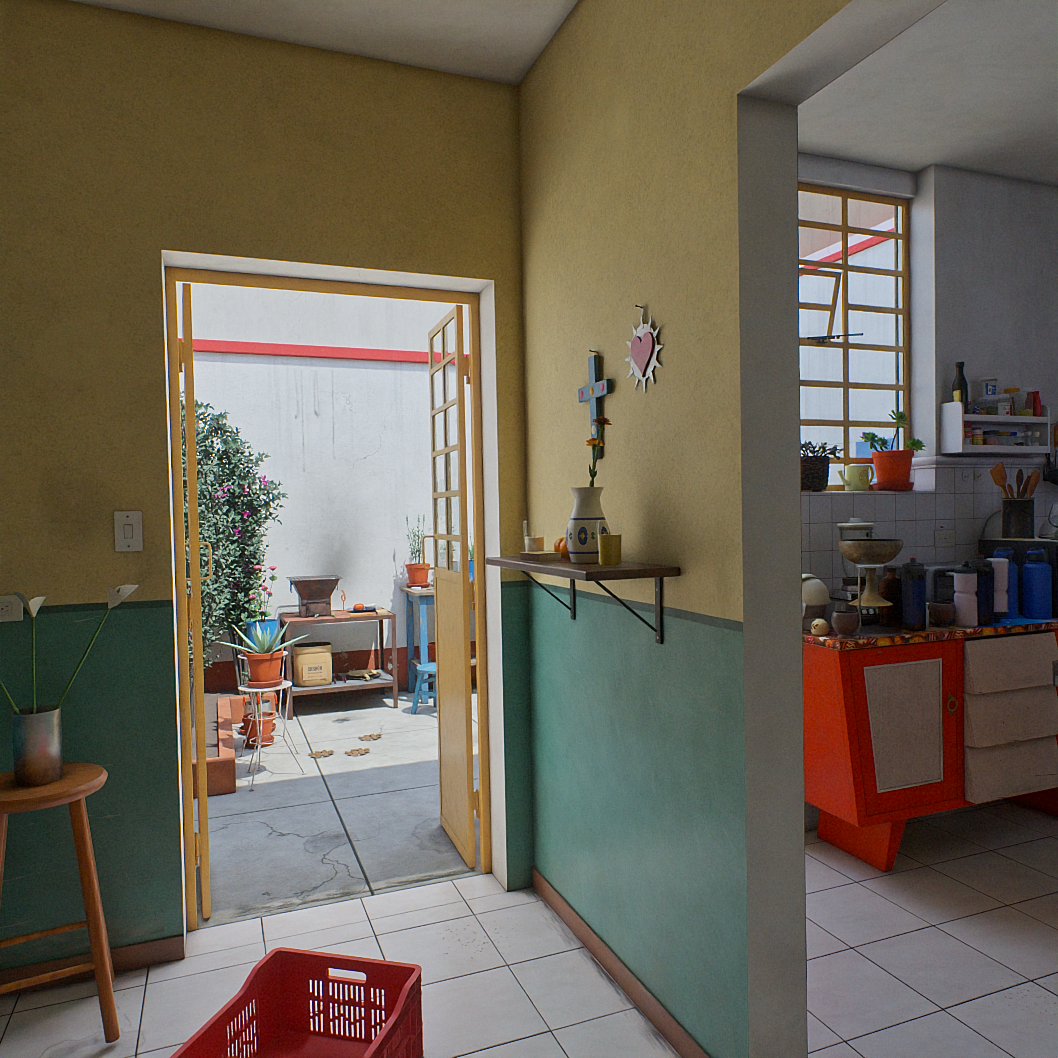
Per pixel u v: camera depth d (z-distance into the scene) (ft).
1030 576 10.040
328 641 18.699
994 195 11.588
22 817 7.289
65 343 7.339
